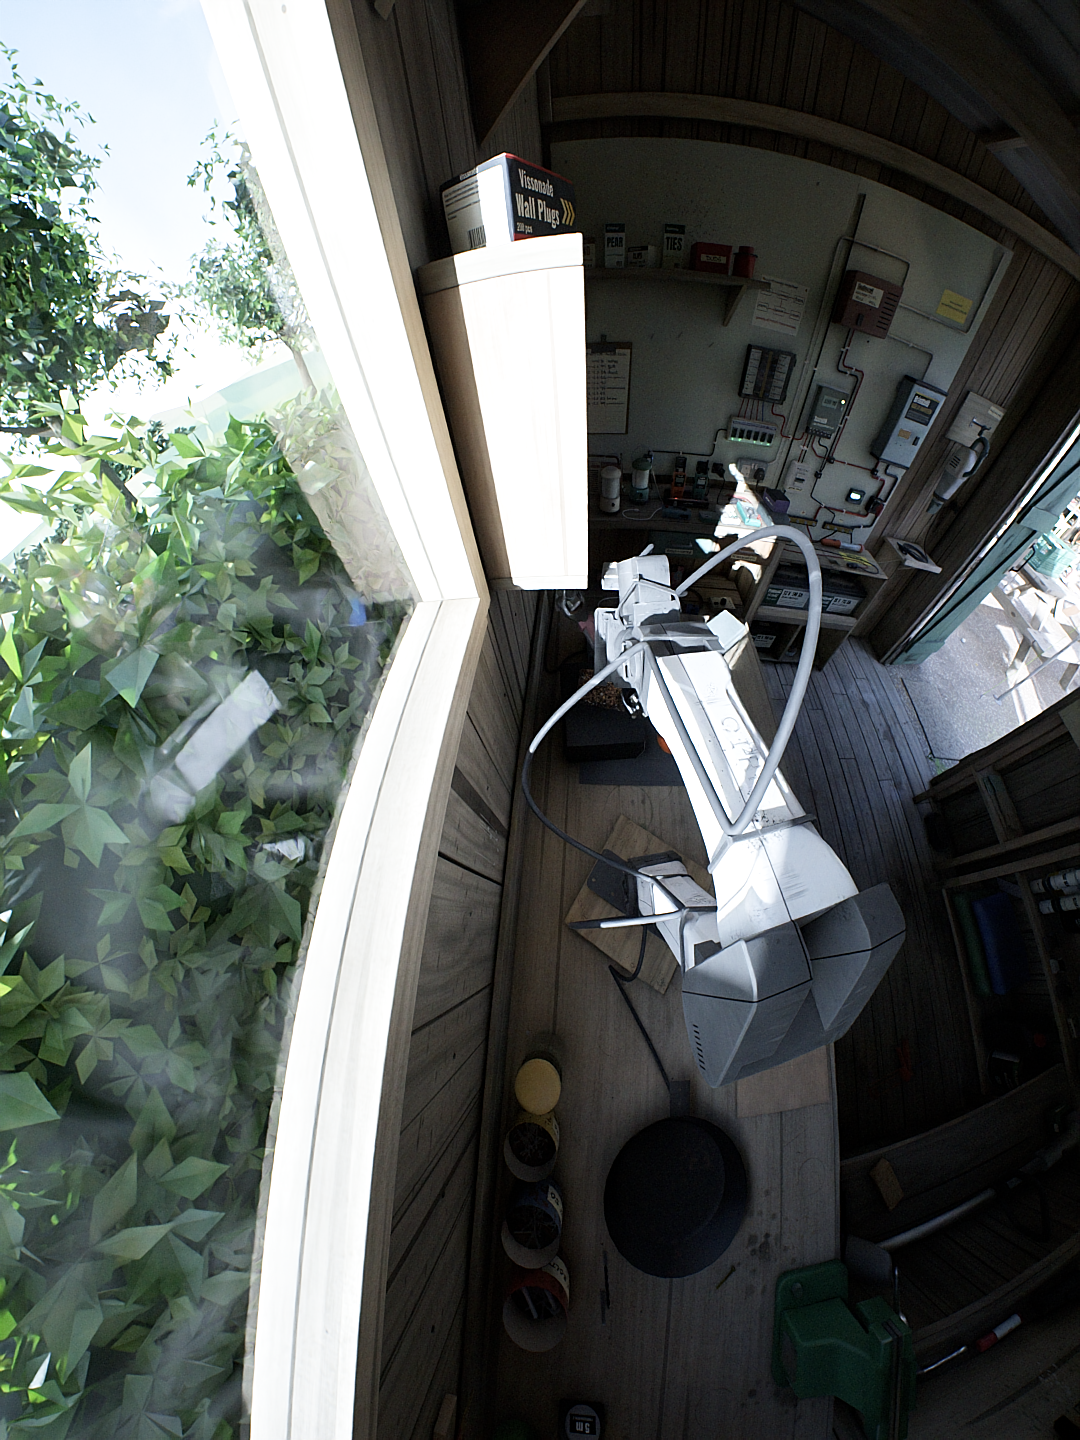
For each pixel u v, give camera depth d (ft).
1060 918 1.667
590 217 1.932
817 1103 1.020
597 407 3.543
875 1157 1.359
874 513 3.714
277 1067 1.278
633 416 3.599
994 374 1.804
